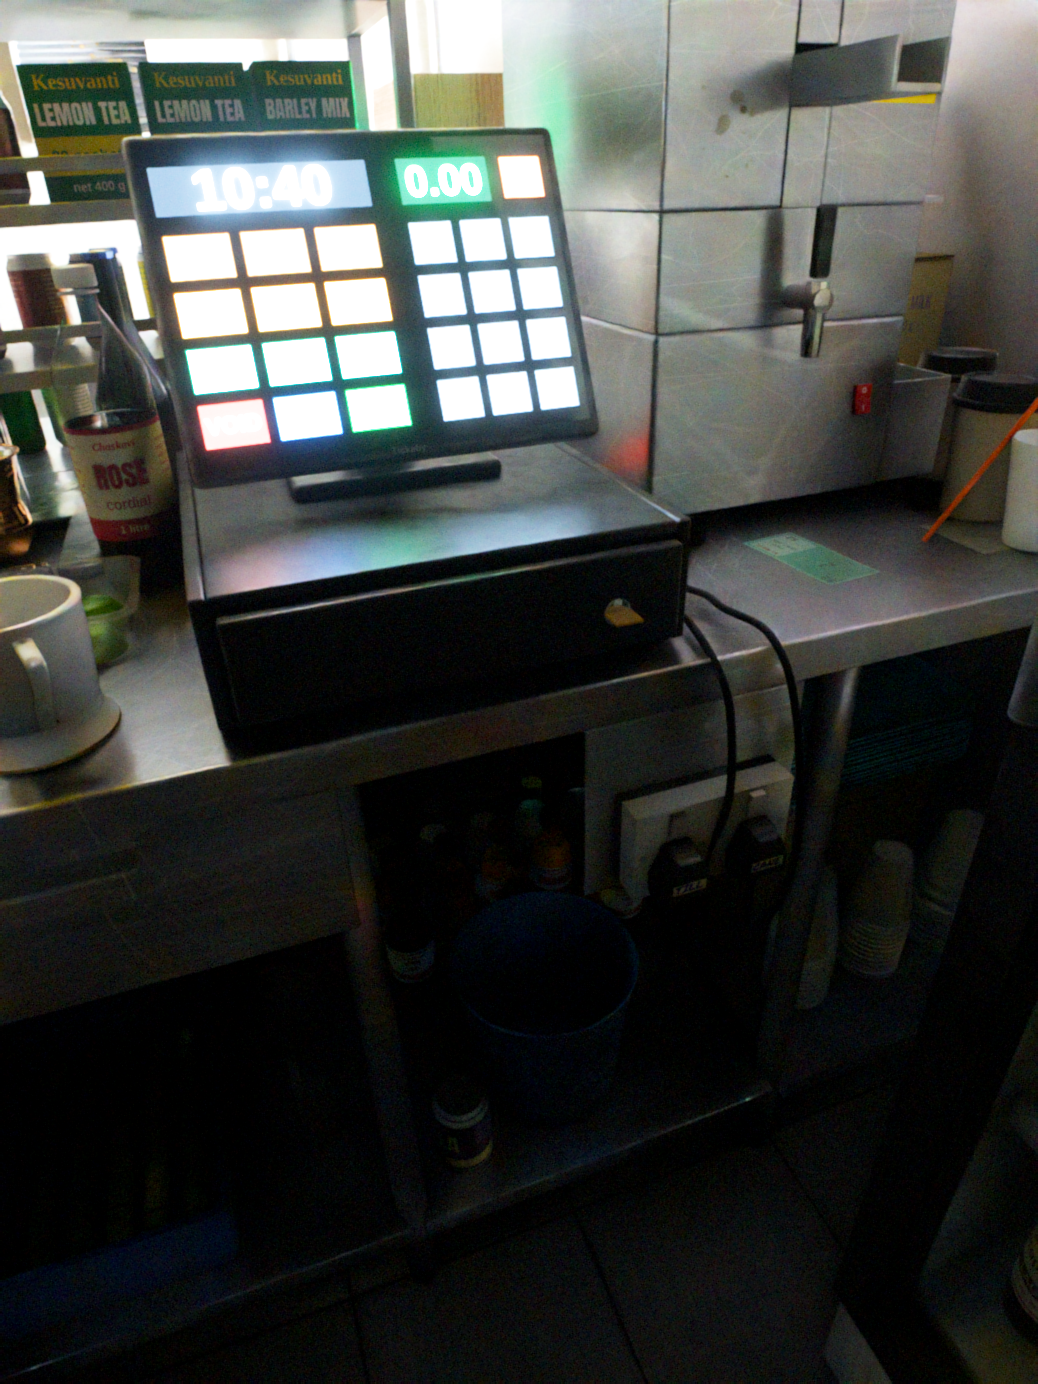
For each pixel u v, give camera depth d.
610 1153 1.038
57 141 0.978
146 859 0.599
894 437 0.952
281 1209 0.991
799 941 0.983
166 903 0.622
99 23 0.977
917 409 0.944
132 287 2.331
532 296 0.689
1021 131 1.068
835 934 1.164
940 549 0.848
